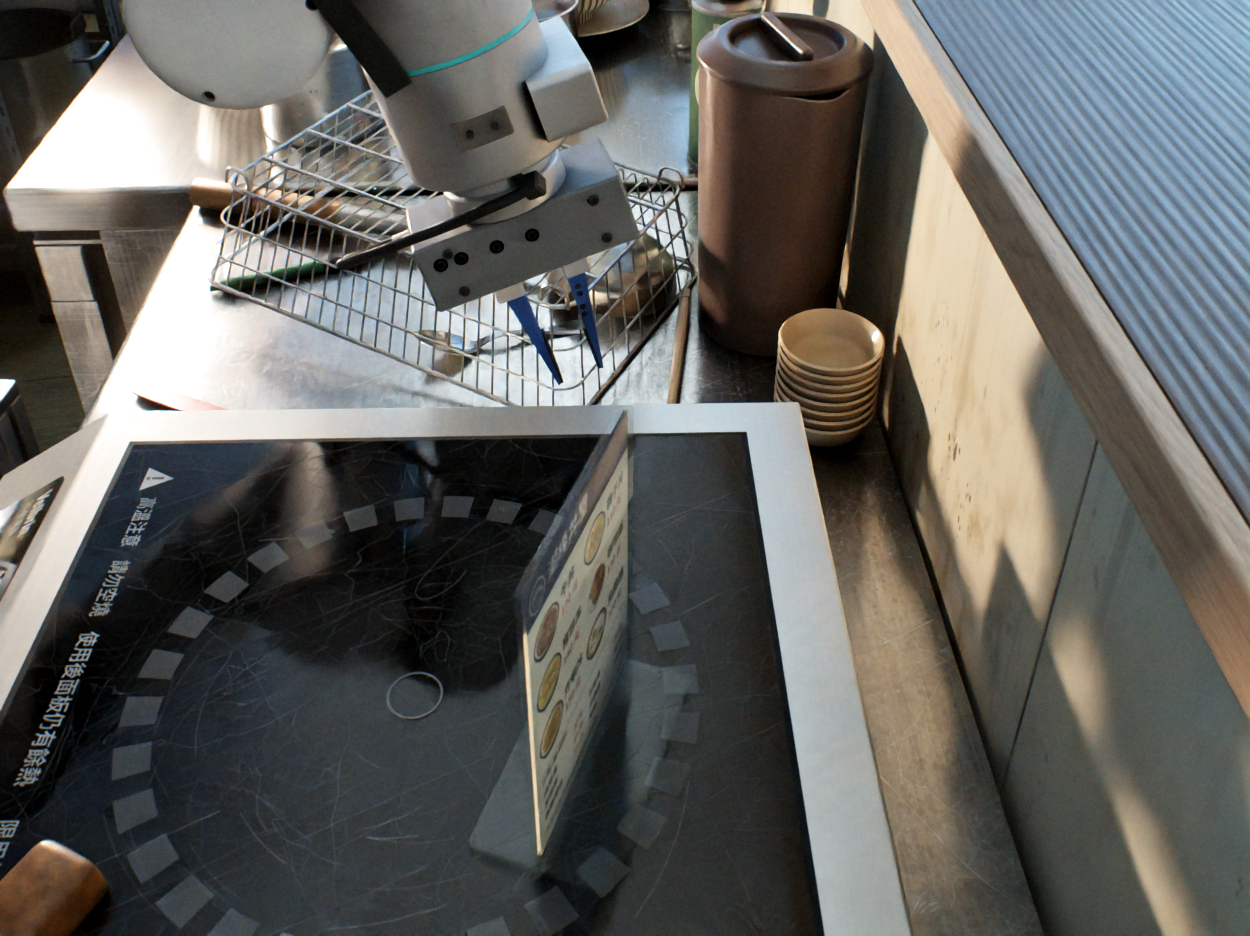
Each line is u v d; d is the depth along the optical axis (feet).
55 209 3.780
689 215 3.725
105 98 4.282
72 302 3.992
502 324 3.239
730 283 3.042
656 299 3.265
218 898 1.512
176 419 2.273
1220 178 1.699
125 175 3.822
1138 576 1.584
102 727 1.714
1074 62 2.028
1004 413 2.084
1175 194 1.659
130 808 1.610
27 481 2.262
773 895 1.524
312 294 3.067
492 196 2.237
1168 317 1.416
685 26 4.903
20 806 1.612
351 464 2.173
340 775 1.656
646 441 2.234
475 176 2.160
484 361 2.915
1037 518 1.940
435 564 1.977
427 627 1.870
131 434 2.236
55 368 7.239
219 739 1.701
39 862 1.484
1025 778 2.017
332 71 3.865
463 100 2.087
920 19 2.180
